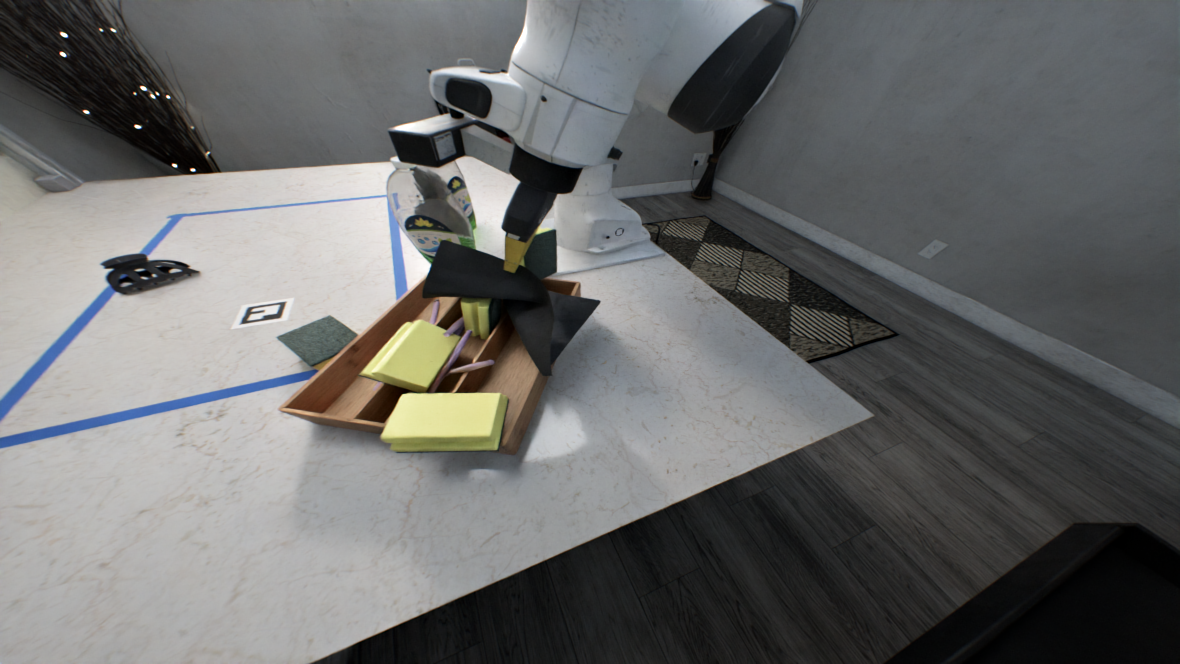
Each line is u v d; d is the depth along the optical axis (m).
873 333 1.530
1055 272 1.339
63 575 0.273
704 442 0.383
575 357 0.473
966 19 1.299
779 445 0.383
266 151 1.638
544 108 0.208
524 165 0.256
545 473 0.349
